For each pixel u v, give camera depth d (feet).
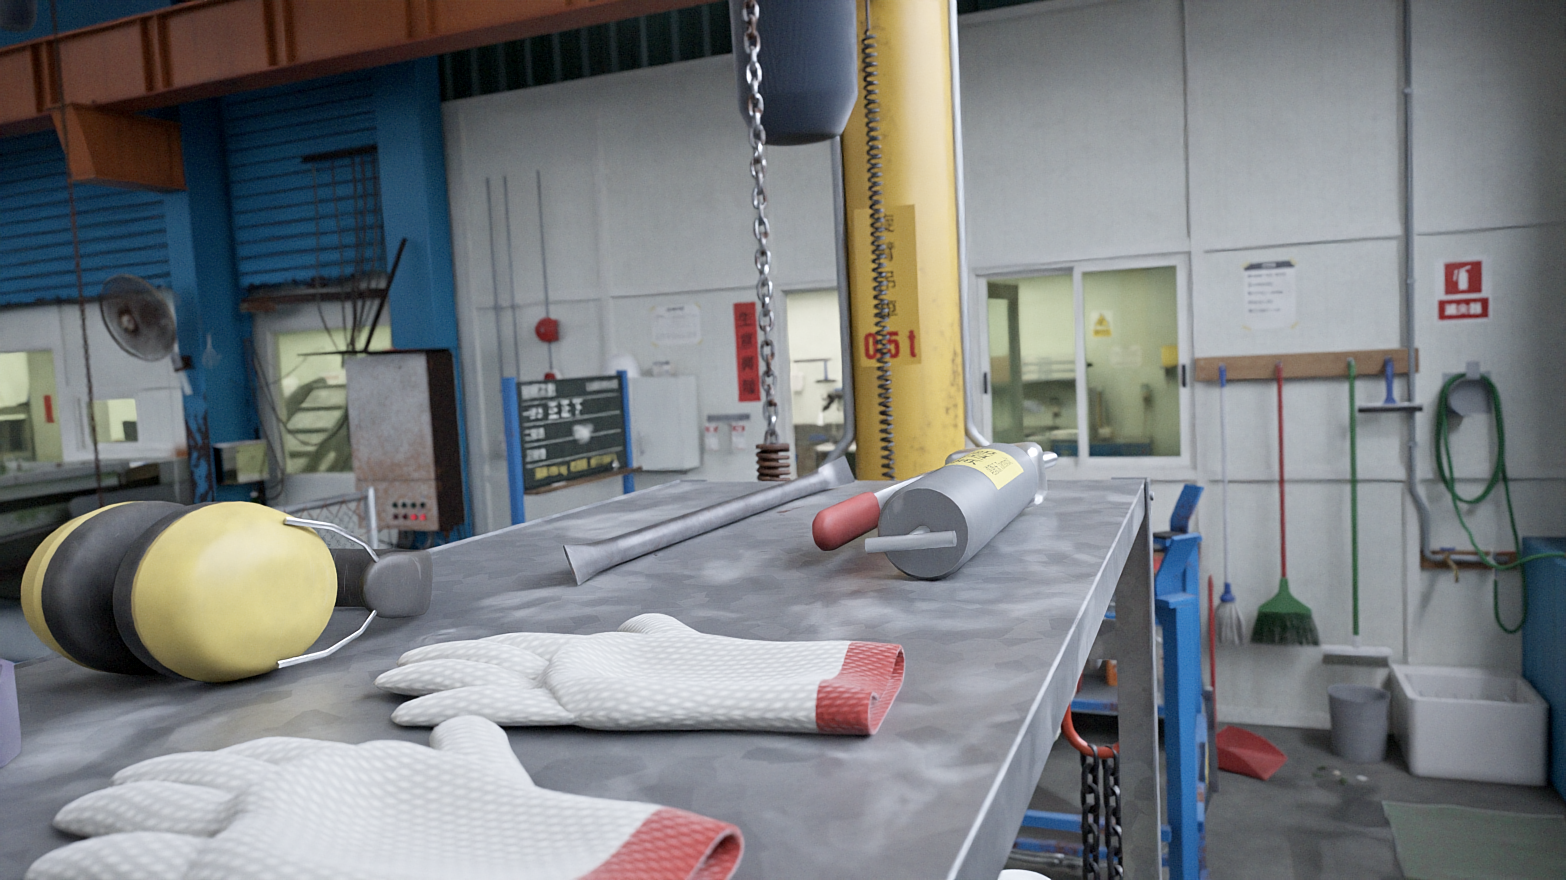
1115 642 3.457
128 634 1.503
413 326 20.874
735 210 19.153
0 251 25.693
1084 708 11.650
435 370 20.073
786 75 5.170
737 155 19.049
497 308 21.052
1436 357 15.329
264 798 0.986
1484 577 15.341
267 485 23.900
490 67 21.005
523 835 0.958
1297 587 16.265
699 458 19.734
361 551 2.099
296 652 1.647
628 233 19.992
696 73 19.206
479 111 20.981
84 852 0.967
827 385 39.561
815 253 18.665
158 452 24.992
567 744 1.286
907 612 1.837
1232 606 16.201
